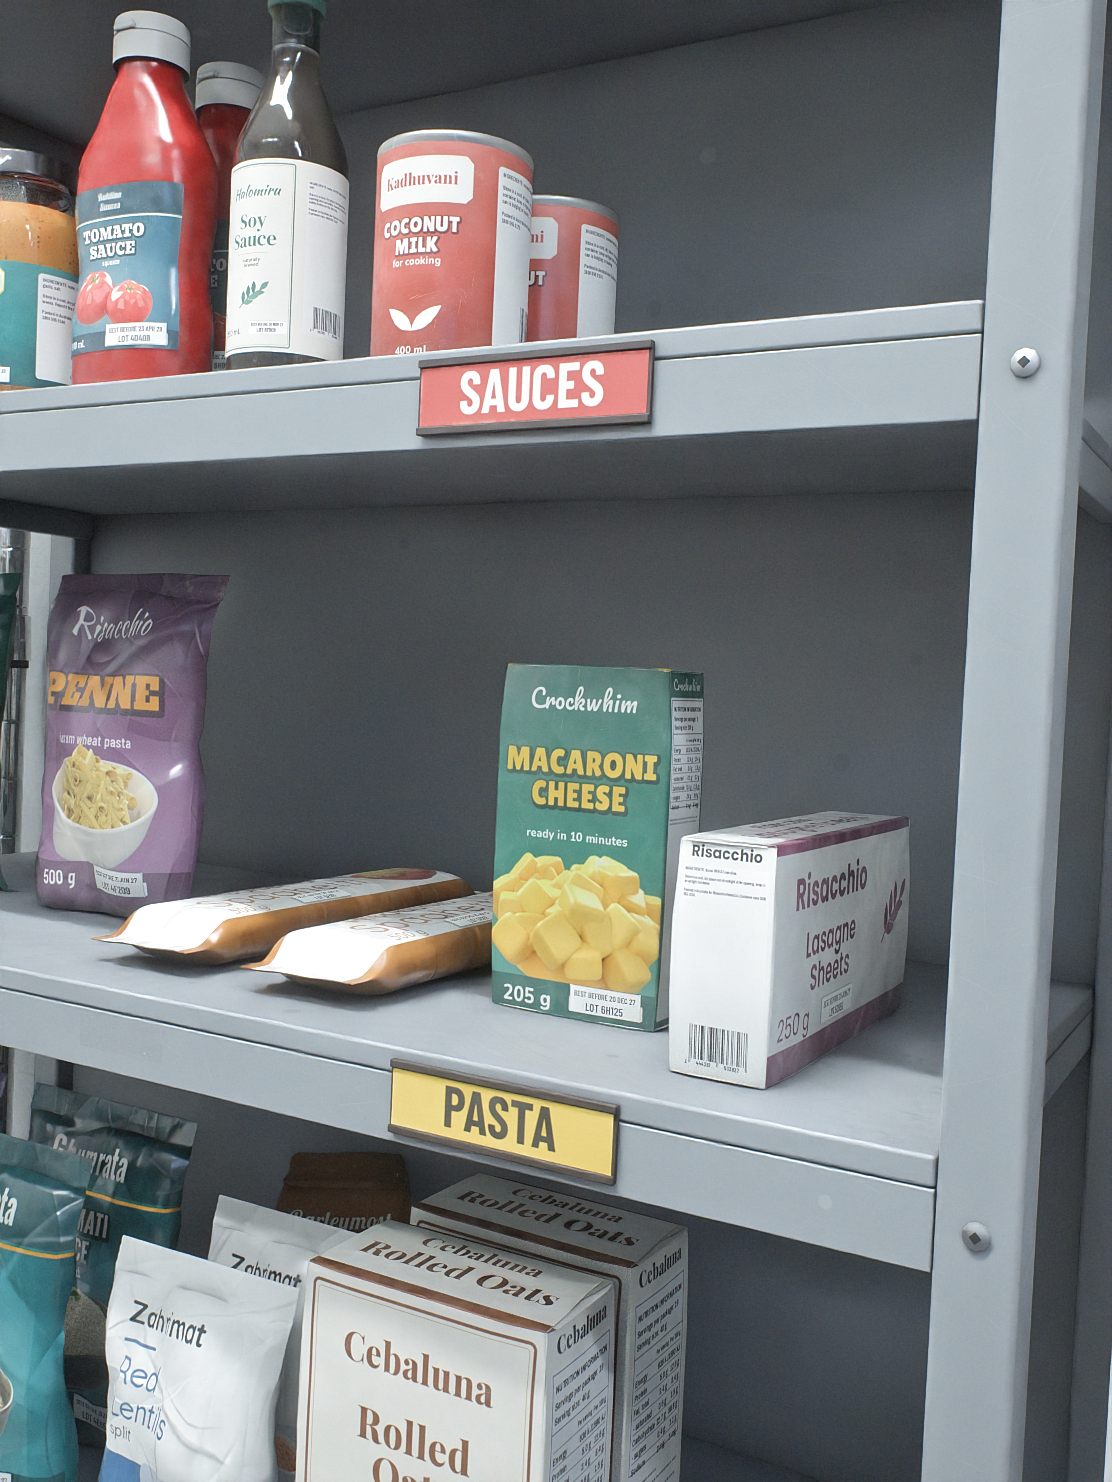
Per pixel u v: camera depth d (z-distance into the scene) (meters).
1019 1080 0.478
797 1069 0.592
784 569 0.904
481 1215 0.749
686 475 0.836
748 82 0.913
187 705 0.862
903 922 0.719
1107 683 0.808
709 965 0.575
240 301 0.693
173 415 0.670
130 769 0.871
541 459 0.800
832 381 0.510
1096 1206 0.797
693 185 0.933
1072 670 0.817
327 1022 0.645
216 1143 1.150
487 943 0.756
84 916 0.887
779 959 0.567
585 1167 0.560
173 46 0.745
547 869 0.677
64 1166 0.815
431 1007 0.683
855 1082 0.584
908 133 0.862
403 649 1.053
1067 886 0.820
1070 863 0.819
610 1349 0.672
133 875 0.862
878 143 0.871
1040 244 0.472
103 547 1.207
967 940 0.486
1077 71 0.465
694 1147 0.540
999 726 0.480
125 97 0.740
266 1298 0.738
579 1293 0.659
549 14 0.897
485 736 1.017
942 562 0.854
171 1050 0.674
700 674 0.674
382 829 1.064
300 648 1.101
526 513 0.999
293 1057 0.637
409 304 0.643
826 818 0.698
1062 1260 0.823
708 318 0.928
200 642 0.864
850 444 0.709
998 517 0.479
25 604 1.239
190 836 0.871
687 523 0.937
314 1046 0.631
